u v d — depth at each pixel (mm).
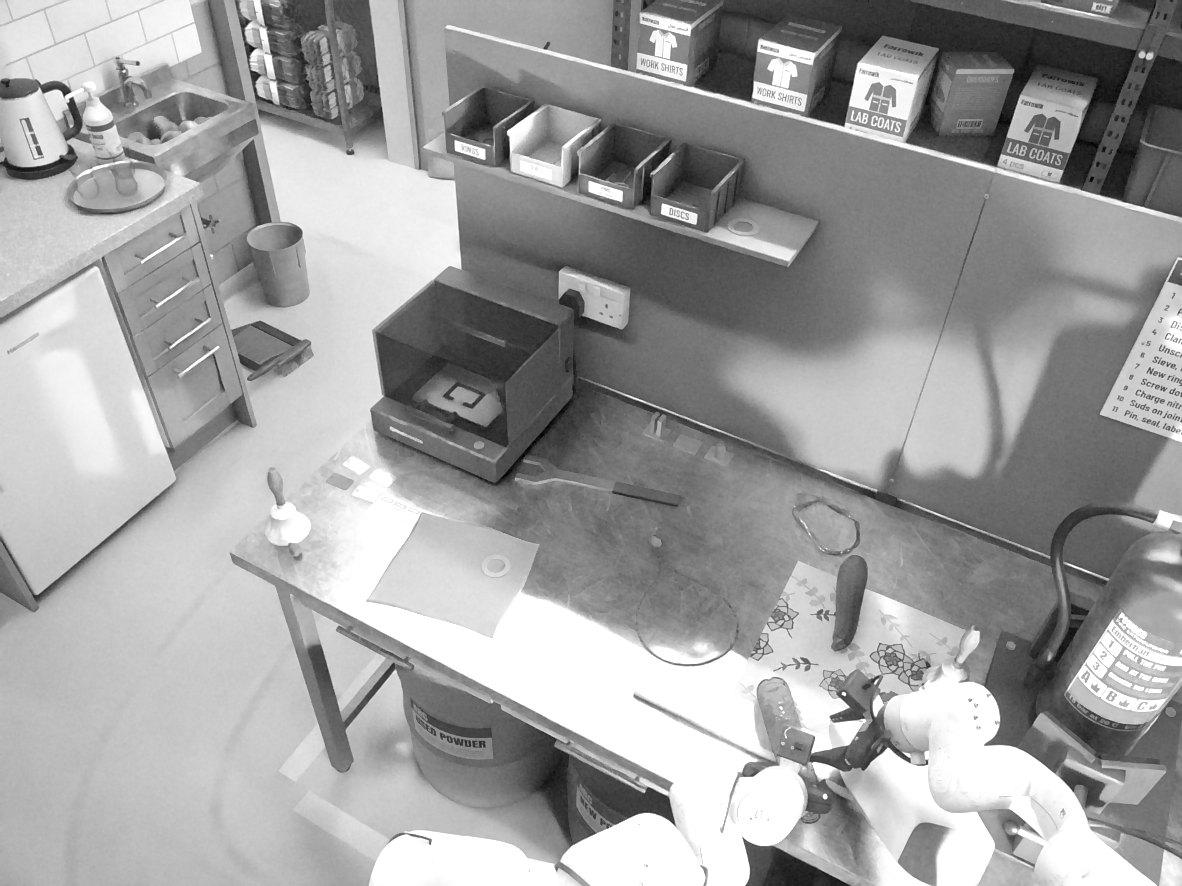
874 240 1612
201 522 2958
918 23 3490
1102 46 3249
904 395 1766
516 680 1622
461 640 1674
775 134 1585
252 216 3720
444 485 1933
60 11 2758
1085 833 1063
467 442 1921
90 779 2360
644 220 1636
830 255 1669
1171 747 1553
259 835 2277
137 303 2654
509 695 1601
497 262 2064
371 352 3562
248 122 3059
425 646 1663
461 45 1778
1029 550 1860
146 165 2670
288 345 3569
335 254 4007
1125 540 1720
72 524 2711
